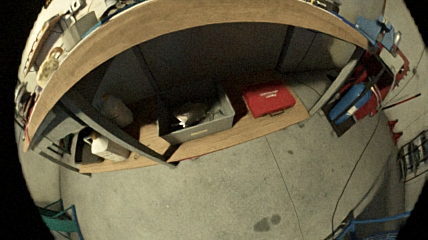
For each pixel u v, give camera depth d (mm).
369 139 799
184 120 718
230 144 703
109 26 62
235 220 590
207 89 820
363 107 704
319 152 808
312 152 814
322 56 1177
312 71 1373
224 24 682
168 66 824
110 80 675
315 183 678
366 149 743
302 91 1159
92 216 378
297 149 837
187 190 696
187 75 960
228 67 1022
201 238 511
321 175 704
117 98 610
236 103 856
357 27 169
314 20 118
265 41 876
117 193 604
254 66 1093
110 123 271
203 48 800
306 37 893
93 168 536
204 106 807
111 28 65
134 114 811
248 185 719
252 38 829
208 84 785
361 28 168
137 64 698
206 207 639
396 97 628
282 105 775
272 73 1038
